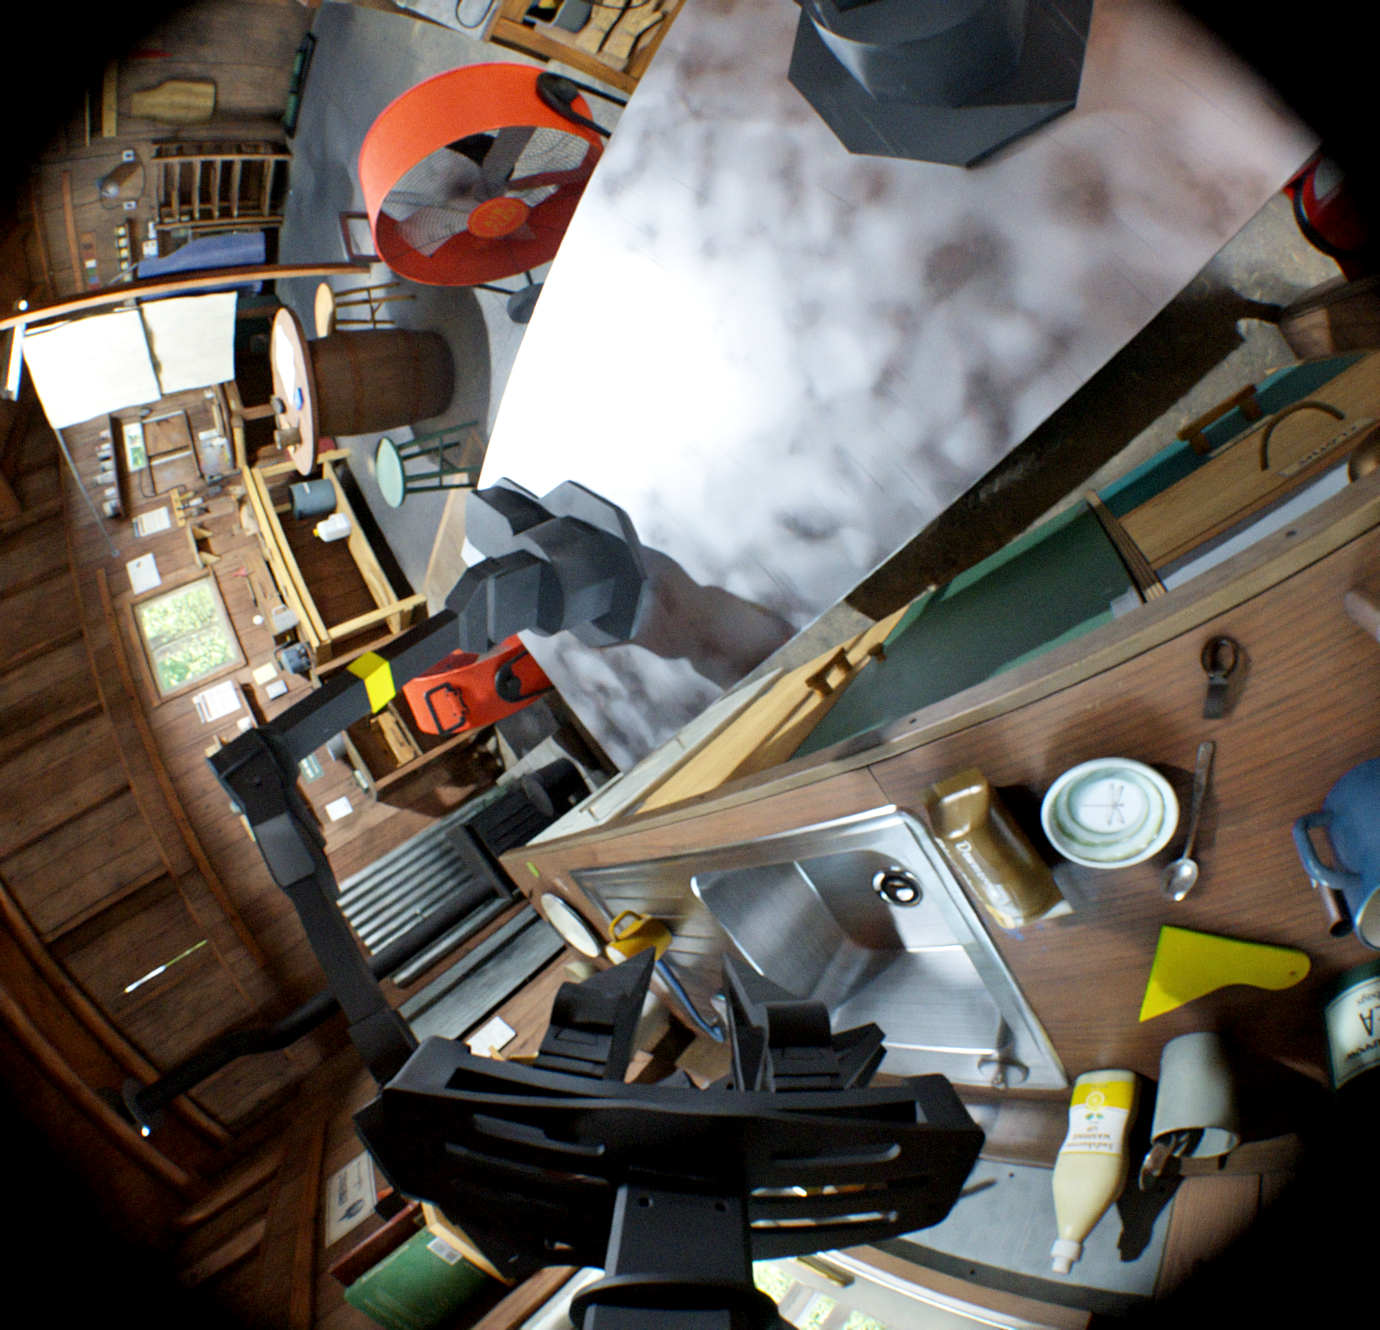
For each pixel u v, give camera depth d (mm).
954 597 849
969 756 333
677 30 243
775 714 997
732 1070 185
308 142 2183
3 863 1265
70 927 1397
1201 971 236
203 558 2683
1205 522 325
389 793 2986
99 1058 1113
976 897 370
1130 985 287
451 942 2742
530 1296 398
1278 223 338
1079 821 281
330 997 1661
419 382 1879
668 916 763
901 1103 90
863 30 143
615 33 740
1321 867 126
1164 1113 208
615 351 441
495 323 1722
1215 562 267
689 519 471
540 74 647
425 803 3099
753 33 219
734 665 510
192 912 1929
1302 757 167
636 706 646
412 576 3230
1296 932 177
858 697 700
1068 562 543
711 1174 75
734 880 700
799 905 737
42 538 1987
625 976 155
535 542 507
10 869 1287
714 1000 734
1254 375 504
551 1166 78
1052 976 340
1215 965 226
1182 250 152
